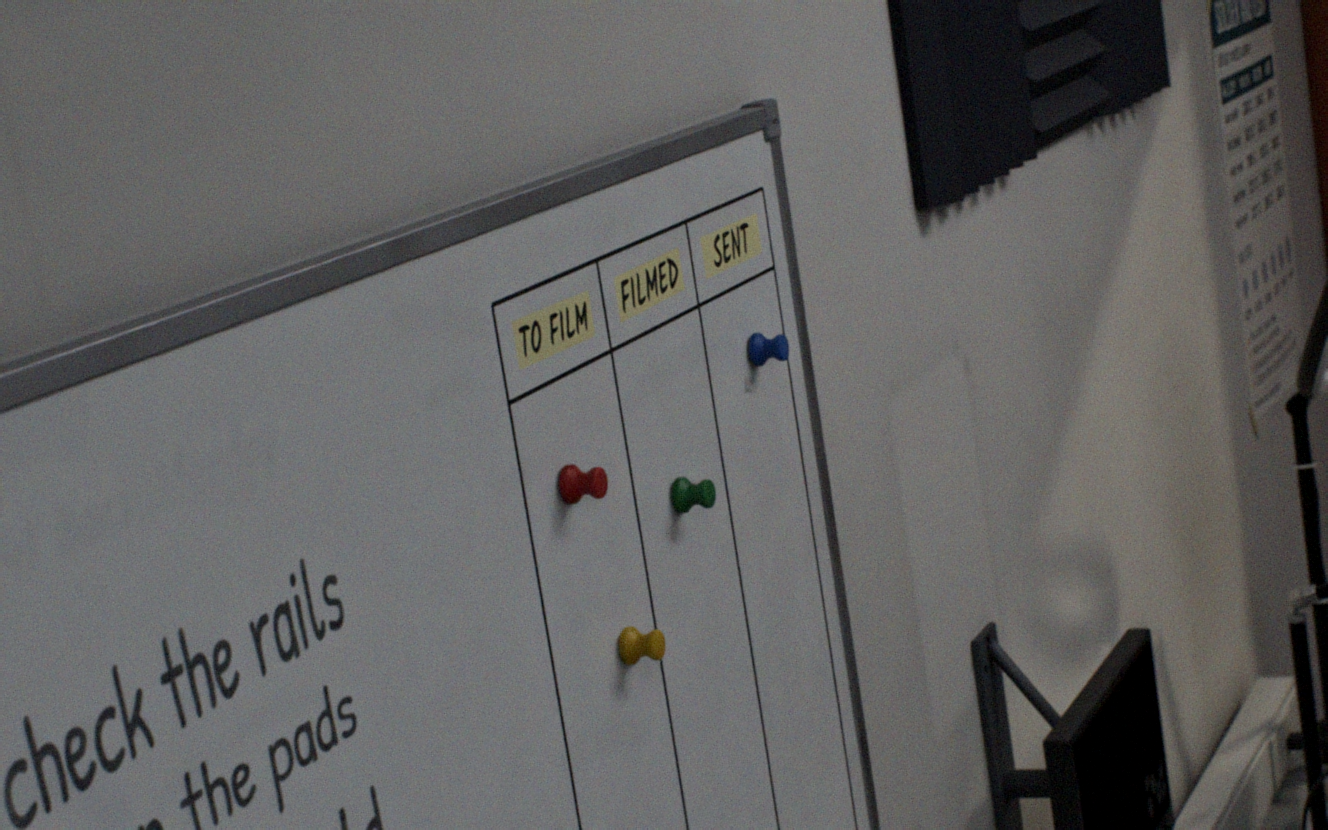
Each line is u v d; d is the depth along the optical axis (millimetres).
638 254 1731
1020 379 2580
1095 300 2858
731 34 1949
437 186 1523
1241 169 3596
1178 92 3281
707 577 1803
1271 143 3799
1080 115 2720
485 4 1592
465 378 1503
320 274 1361
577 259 1646
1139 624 2947
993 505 2474
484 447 1519
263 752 1291
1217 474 3355
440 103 1533
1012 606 2510
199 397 1259
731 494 1850
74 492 1166
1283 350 3759
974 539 2414
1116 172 2975
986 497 2455
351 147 1438
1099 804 2302
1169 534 3101
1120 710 2387
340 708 1357
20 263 1170
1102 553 2821
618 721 1660
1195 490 3238
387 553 1411
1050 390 2675
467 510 1495
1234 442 3459
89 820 1162
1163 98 3206
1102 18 2832
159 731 1213
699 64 1890
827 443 2081
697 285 1817
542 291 1599
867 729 2125
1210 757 3223
